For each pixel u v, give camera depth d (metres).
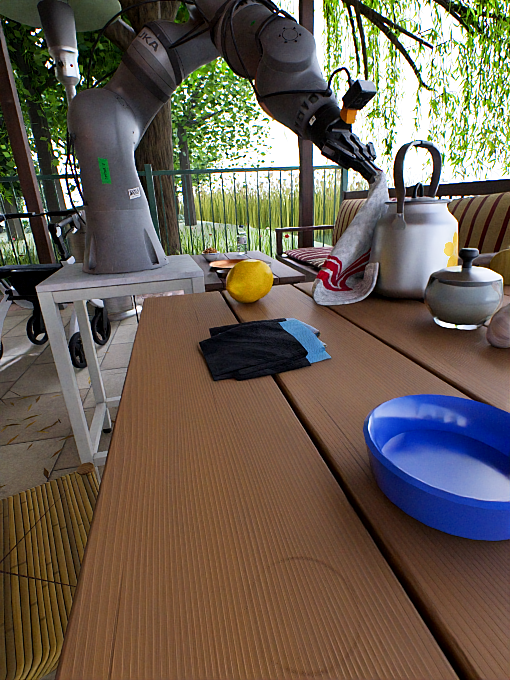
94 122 0.843
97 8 2.428
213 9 0.793
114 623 0.152
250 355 0.389
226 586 0.165
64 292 0.881
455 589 0.159
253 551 0.181
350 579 0.166
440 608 0.152
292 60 0.662
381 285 0.599
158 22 0.856
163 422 0.294
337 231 3.133
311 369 0.373
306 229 3.276
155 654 0.141
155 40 0.853
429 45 4.594
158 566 0.176
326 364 0.383
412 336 0.446
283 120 0.735
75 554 0.501
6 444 1.359
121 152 0.889
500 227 1.584
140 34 0.866
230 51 0.787
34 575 0.474
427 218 0.548
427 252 0.553
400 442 0.243
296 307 0.591
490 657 0.135
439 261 0.558
